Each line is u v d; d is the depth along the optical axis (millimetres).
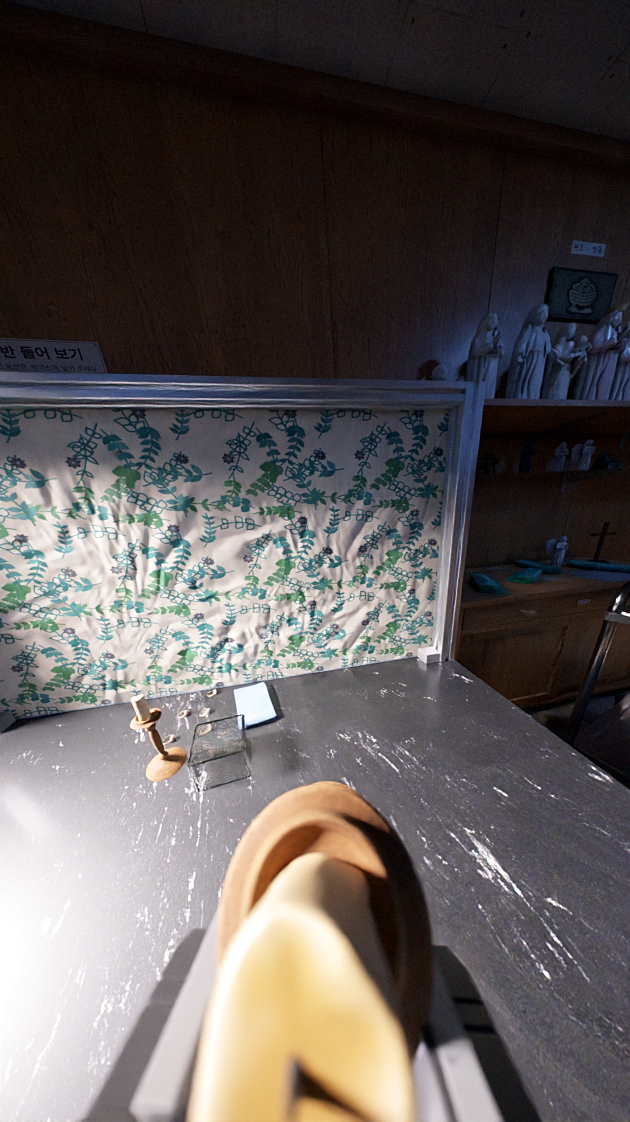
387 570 579
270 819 60
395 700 529
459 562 560
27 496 415
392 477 510
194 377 371
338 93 680
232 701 555
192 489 454
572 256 932
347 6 579
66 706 551
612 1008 197
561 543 1197
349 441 473
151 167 682
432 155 775
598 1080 173
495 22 610
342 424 462
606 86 715
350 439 472
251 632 570
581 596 953
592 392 946
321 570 550
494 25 613
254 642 580
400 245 832
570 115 765
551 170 839
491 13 598
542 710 1175
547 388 944
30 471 405
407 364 950
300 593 559
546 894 256
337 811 59
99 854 309
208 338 820
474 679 577
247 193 730
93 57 602
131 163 674
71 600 480
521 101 732
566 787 350
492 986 209
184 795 370
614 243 943
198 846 311
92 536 451
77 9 564
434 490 535
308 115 703
